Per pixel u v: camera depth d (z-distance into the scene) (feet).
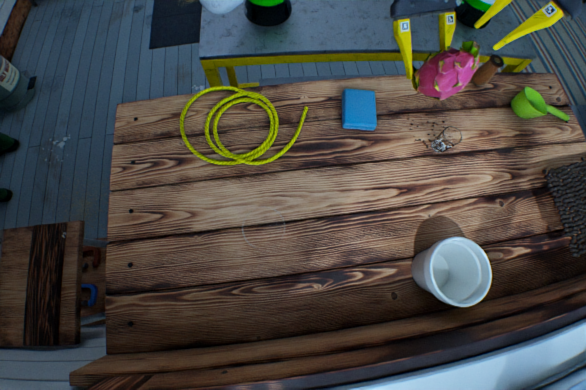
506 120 1.829
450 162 1.728
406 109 1.839
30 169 4.707
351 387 0.929
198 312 1.466
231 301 1.484
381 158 1.733
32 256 1.985
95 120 4.995
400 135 1.781
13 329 1.875
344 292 1.499
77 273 2.021
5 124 4.998
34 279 1.935
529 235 1.589
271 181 1.684
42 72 5.364
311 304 1.481
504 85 1.921
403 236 1.588
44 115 5.042
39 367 1.421
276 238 1.583
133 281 1.508
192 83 5.223
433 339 1.112
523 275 1.517
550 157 1.750
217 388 0.944
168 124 1.797
